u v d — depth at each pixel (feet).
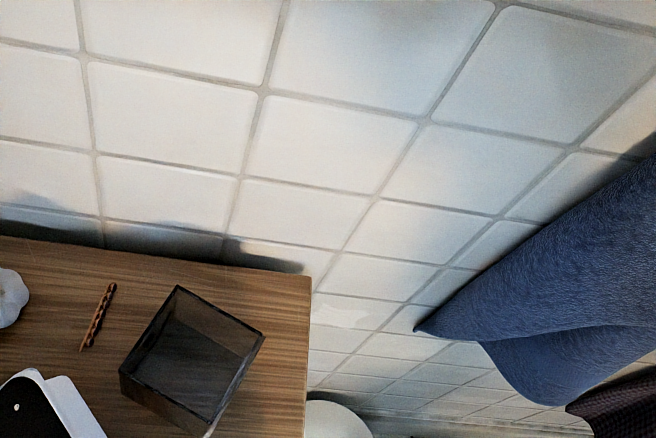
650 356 2.796
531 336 2.109
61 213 1.824
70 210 1.806
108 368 1.718
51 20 1.160
